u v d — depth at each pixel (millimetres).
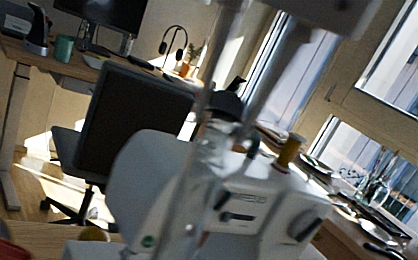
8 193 2292
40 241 803
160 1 2605
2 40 1839
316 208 651
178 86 1651
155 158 532
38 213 2318
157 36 2728
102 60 2175
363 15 264
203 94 362
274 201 614
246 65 3006
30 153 2855
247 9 2760
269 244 659
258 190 588
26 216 2252
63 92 2705
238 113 367
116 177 586
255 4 2761
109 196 603
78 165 1740
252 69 2974
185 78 2686
